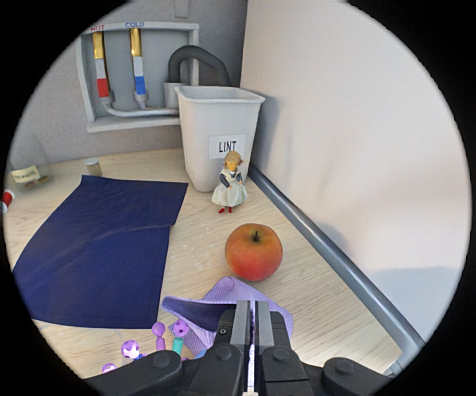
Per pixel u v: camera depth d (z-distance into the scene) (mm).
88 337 177
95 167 373
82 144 450
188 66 440
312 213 322
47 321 177
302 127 304
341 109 236
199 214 339
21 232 265
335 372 51
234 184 313
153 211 333
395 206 201
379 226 222
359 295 263
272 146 386
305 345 194
